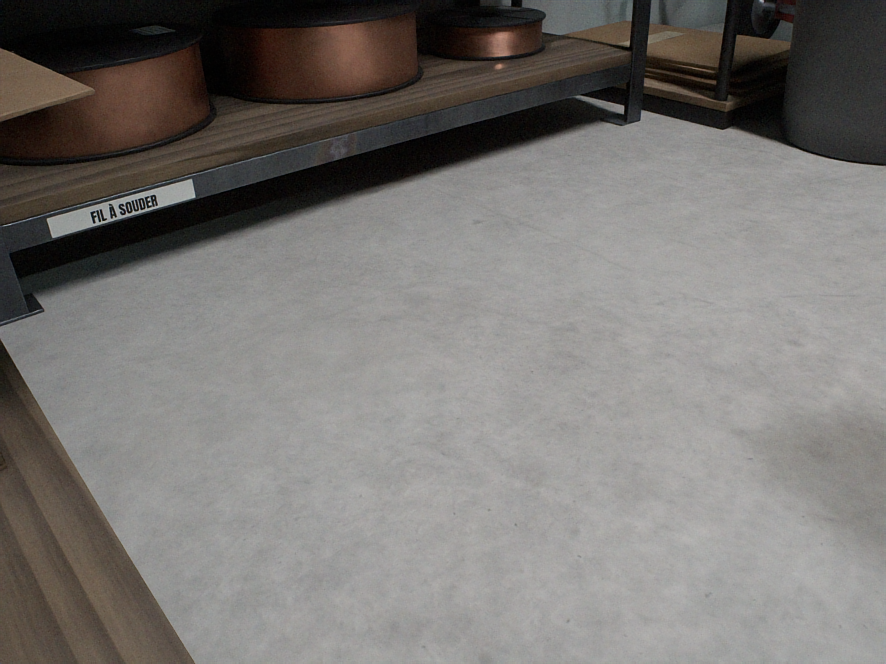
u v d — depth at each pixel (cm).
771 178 106.8
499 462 57.9
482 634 44.9
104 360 71.9
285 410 64.3
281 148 91.4
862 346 69.6
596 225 94.6
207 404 65.4
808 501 53.1
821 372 66.3
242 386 67.5
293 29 98.1
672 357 69.2
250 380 68.3
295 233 95.6
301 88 102.1
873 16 100.6
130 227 99.3
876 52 102.5
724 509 52.8
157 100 87.4
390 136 100.6
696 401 63.4
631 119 130.4
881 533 50.2
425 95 104.1
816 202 99.0
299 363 70.4
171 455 59.8
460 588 47.9
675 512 52.7
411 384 67.0
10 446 42.2
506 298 79.5
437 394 65.6
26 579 33.9
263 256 90.2
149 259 90.7
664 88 133.1
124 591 33.3
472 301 79.2
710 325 73.6
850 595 46.1
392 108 99.2
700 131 126.1
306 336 74.4
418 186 108.1
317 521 53.2
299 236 94.8
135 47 88.2
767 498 53.5
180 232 97.3
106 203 80.6
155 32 95.1
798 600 46.0
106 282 85.9
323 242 93.0
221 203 105.3
